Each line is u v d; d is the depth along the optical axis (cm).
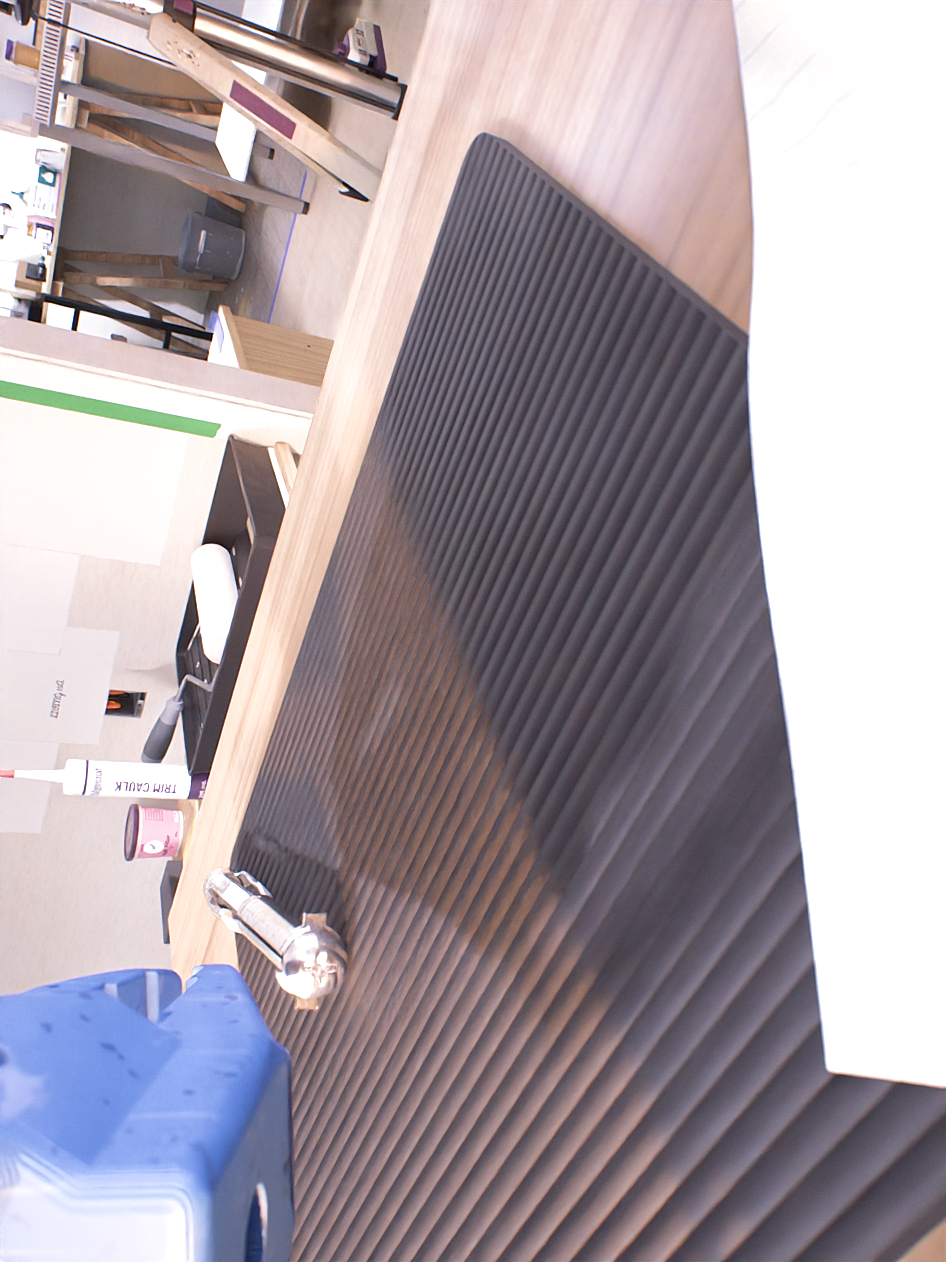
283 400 149.0
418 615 18.1
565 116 16.2
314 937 18.7
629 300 13.0
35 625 154.3
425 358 19.3
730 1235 9.4
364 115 301.7
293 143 217.6
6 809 172.5
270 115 215.0
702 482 11.2
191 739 146.7
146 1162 8.9
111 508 147.3
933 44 9.5
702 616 10.9
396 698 18.6
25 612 152.6
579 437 13.7
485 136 18.0
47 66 301.5
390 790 18.3
